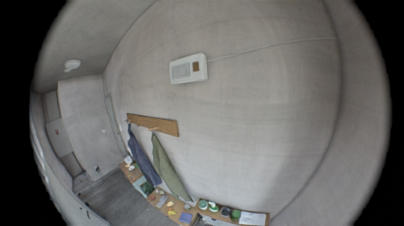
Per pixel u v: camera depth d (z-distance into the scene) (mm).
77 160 854
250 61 302
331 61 150
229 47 315
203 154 509
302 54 210
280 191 373
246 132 379
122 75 733
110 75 981
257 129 357
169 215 710
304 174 294
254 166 403
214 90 388
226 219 481
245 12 240
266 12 208
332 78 168
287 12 170
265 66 286
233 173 465
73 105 717
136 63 571
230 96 368
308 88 234
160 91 518
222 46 324
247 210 531
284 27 204
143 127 730
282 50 241
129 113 800
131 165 1126
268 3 186
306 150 278
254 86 322
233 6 246
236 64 325
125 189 1184
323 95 207
